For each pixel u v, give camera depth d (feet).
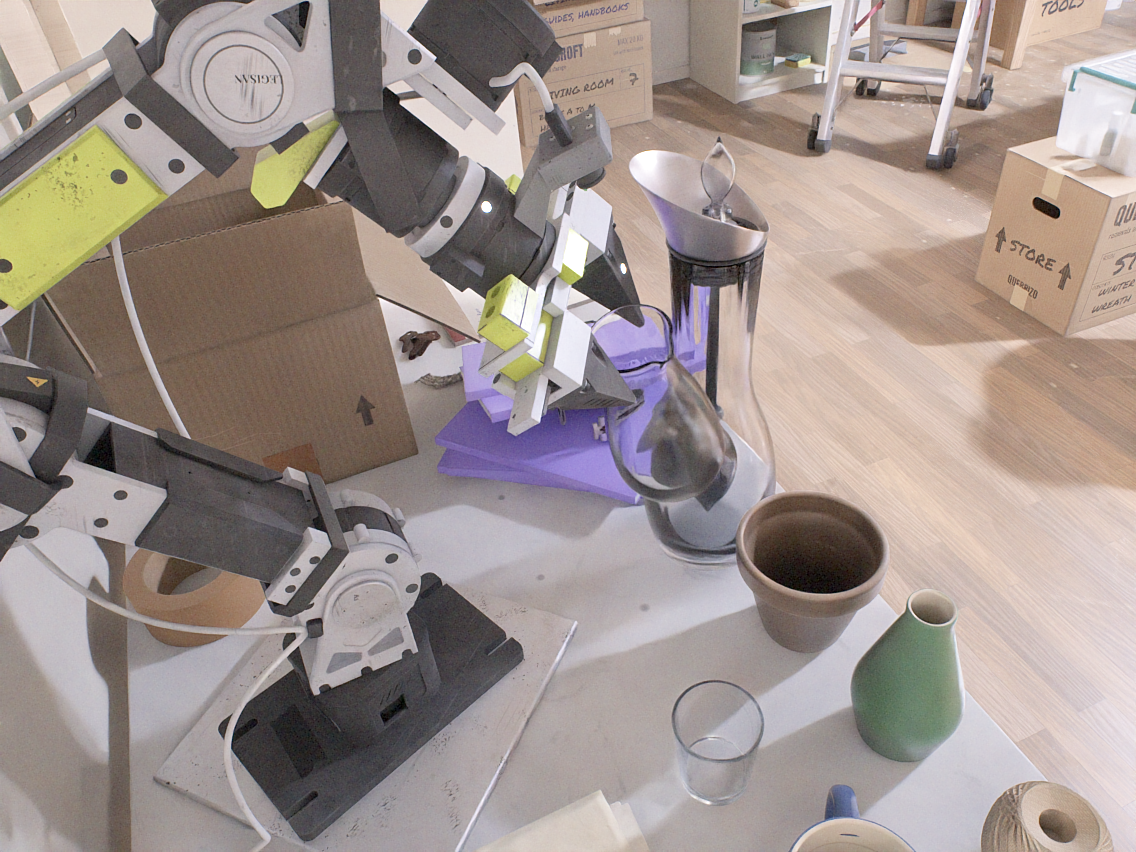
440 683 2.238
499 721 2.179
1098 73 6.650
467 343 3.548
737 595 2.465
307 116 1.269
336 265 2.447
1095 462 6.182
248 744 2.145
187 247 2.194
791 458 6.447
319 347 2.638
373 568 1.867
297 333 2.583
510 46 1.375
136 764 2.197
